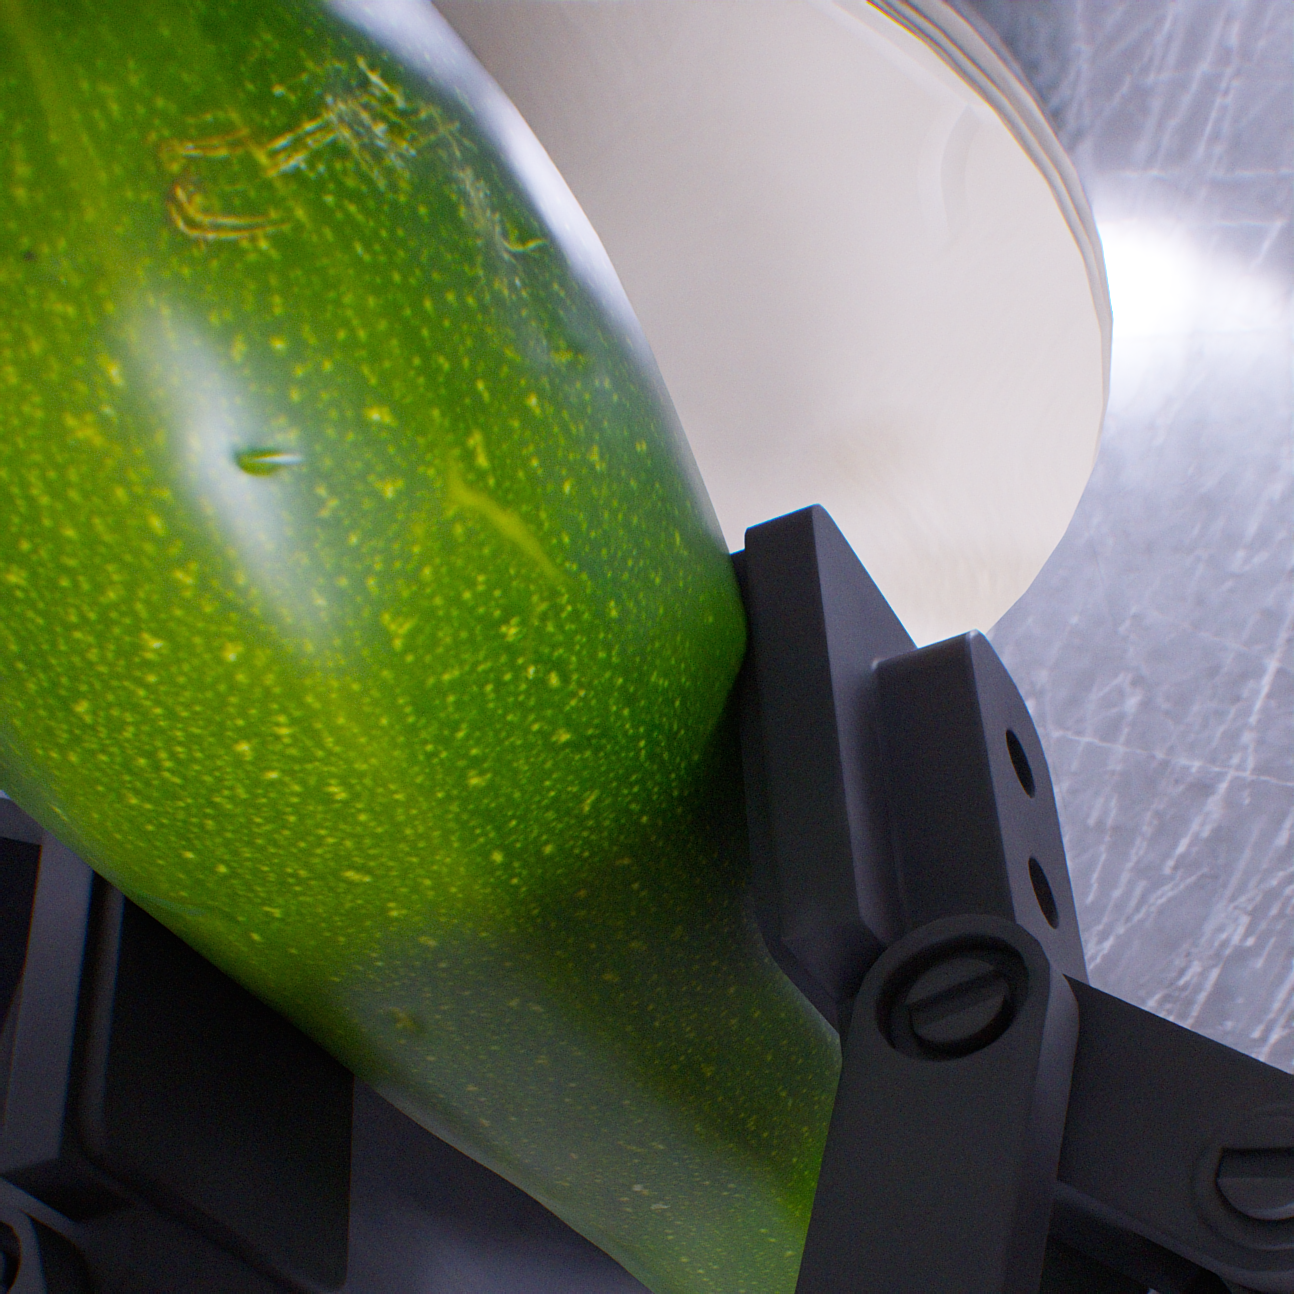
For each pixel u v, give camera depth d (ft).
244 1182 0.583
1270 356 0.961
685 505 0.490
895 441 0.980
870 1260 0.440
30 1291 0.523
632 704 0.488
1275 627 1.089
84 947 0.564
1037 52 0.855
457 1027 0.545
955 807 0.513
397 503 0.424
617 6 0.824
